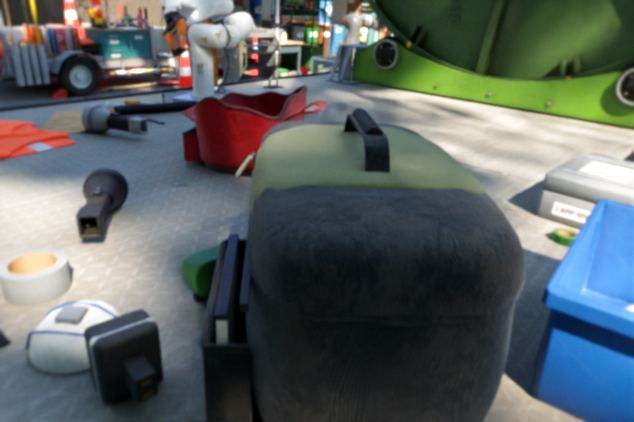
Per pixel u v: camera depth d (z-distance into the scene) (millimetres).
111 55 7327
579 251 658
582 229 707
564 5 2279
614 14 2169
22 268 798
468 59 2636
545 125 2165
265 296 448
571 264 613
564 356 579
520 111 2437
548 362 594
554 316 569
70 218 1041
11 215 1039
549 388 606
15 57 6266
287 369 454
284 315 436
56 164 1349
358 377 456
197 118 1284
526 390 641
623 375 544
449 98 2676
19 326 705
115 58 7389
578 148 1822
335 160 572
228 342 518
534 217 1185
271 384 474
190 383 620
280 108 1618
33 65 6464
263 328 461
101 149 1496
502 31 2485
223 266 588
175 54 1954
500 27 2485
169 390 607
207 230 1024
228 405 520
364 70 2951
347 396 463
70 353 619
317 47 10580
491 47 2513
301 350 442
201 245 961
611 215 816
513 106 2463
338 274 413
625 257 821
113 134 1657
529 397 630
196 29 2100
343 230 434
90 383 611
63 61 6730
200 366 649
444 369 452
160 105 1968
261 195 526
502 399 624
